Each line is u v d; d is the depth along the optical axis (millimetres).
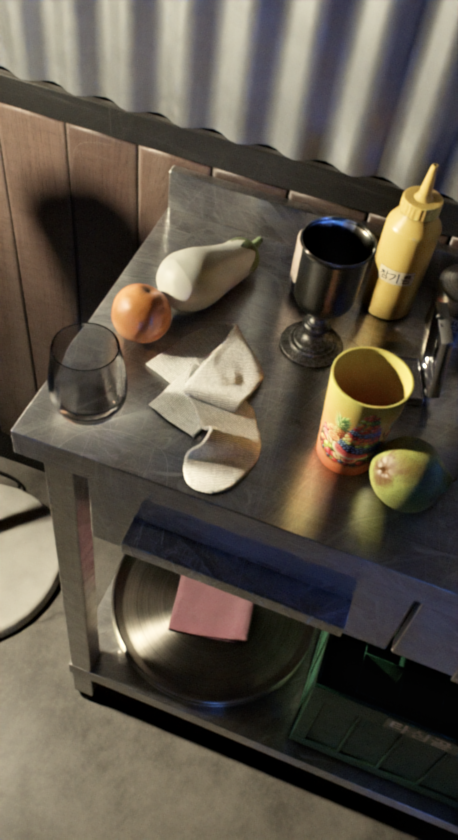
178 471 833
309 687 1317
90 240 1238
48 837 1367
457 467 868
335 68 922
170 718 1506
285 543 817
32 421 858
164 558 881
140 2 941
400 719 1137
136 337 911
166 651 1413
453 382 948
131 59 993
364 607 868
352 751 1294
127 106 1041
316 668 1300
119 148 1093
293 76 941
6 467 1826
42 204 1220
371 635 908
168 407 879
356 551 791
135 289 907
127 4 942
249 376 908
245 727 1361
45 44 1036
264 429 878
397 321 1007
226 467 836
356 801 1445
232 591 878
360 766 1318
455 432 900
